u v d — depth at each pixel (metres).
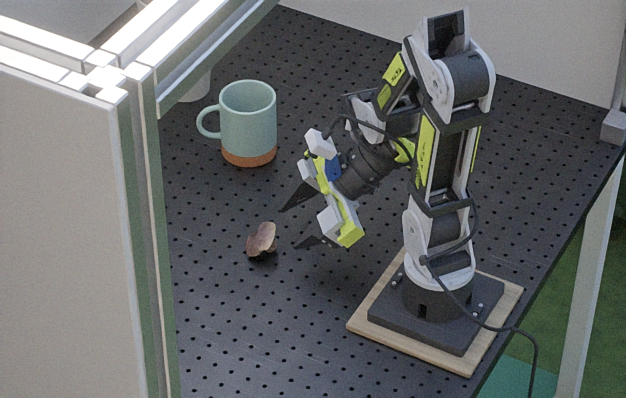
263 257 2.039
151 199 0.888
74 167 0.853
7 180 0.894
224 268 2.021
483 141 2.238
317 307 1.966
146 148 0.861
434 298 1.883
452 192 1.854
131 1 2.501
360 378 1.871
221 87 2.334
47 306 0.958
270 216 2.103
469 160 1.794
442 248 1.914
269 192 2.143
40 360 1.004
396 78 1.777
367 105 1.899
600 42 2.233
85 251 0.899
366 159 1.958
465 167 1.802
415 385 1.864
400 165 1.943
